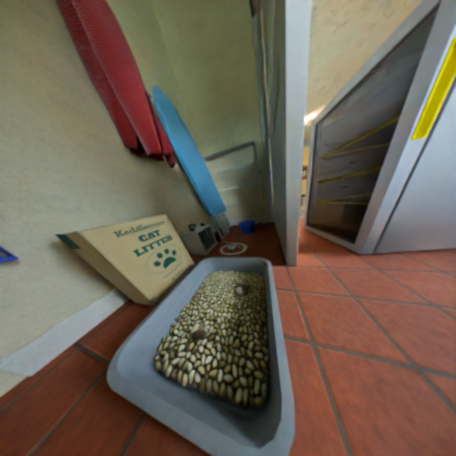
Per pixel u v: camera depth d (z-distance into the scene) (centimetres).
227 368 20.9
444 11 21.4
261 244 76.1
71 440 17.5
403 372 18.5
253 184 116.4
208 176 94.1
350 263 44.9
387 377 18.3
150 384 18.1
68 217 34.0
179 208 79.3
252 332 26.5
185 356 24.4
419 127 28.3
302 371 20.3
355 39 127.1
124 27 55.5
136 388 16.4
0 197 25.5
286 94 24.6
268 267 38.6
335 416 15.9
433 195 34.4
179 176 82.6
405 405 15.9
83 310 34.1
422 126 27.9
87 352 29.1
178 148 64.9
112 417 18.9
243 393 18.0
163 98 64.6
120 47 37.4
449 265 36.7
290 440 11.3
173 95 85.1
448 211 36.2
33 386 24.4
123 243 31.3
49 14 34.4
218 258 51.1
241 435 12.7
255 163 101.5
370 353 21.1
